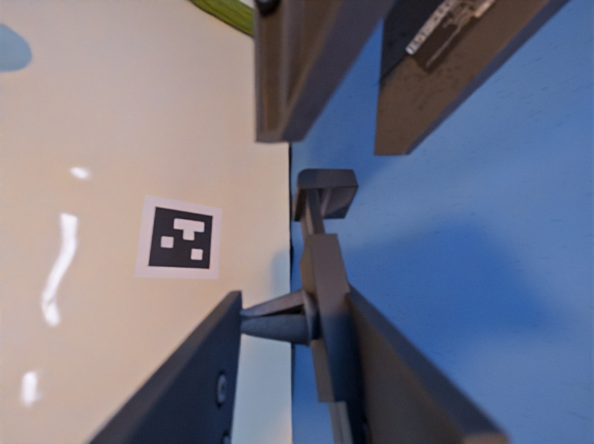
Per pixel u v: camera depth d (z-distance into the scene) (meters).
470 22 0.072
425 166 0.275
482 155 0.233
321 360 0.083
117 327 0.281
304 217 0.116
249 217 0.402
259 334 0.086
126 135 0.324
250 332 0.086
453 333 0.232
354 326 0.076
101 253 0.286
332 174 0.114
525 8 0.065
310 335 0.084
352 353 0.077
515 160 0.212
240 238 0.386
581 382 0.171
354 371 0.074
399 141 0.090
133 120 0.332
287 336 0.086
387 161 0.315
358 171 0.348
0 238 0.244
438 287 0.244
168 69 0.373
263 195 0.425
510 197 0.214
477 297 0.218
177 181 0.349
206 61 0.413
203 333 0.059
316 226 0.100
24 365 0.236
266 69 0.055
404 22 0.084
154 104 0.352
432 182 0.263
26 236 0.254
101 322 0.274
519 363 0.196
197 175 0.367
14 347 0.235
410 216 0.280
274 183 0.443
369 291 0.302
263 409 0.355
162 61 0.371
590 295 0.170
